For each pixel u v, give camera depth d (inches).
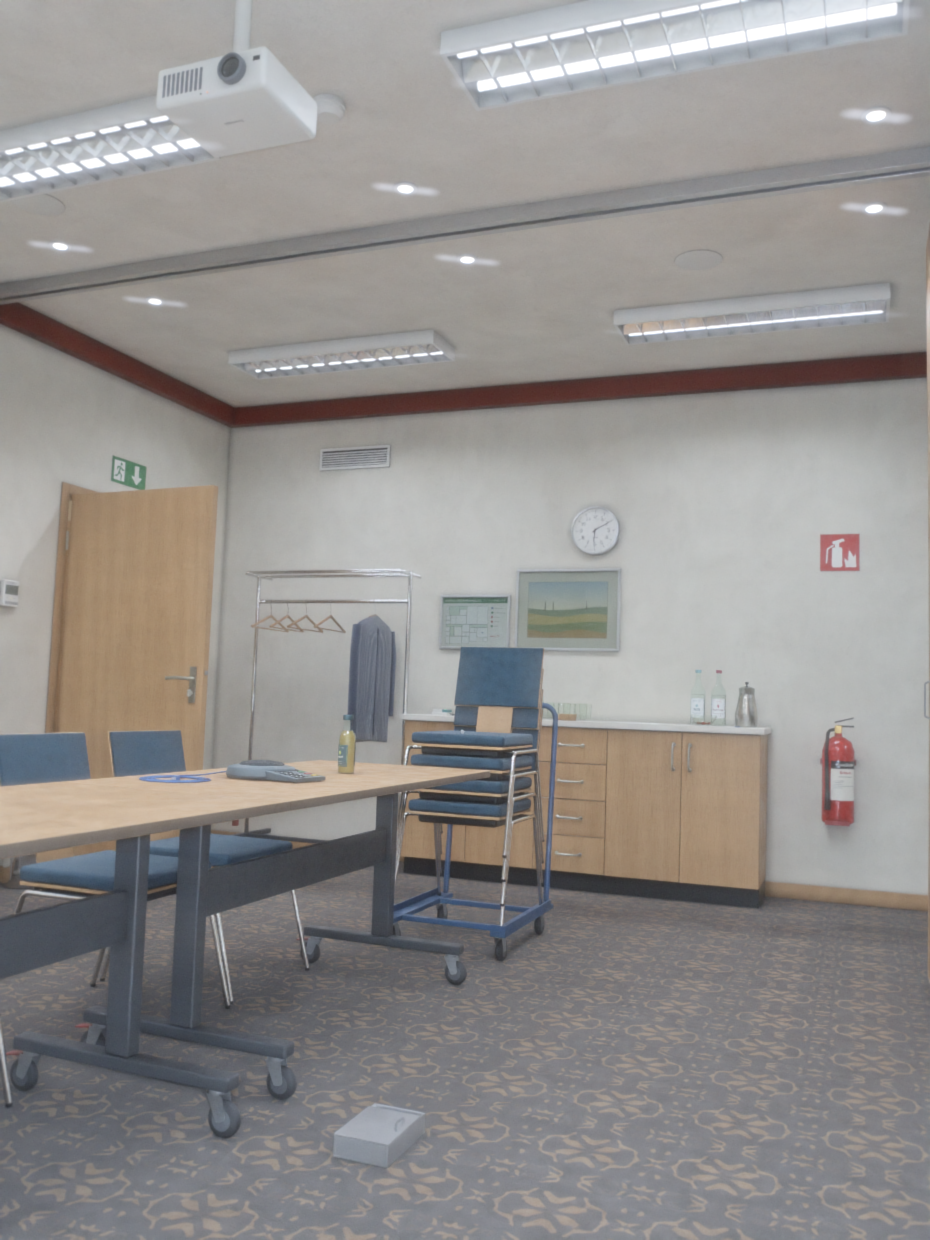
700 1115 97.62
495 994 136.25
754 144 135.64
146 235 169.50
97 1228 72.94
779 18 106.87
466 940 166.52
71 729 211.71
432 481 251.49
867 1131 94.83
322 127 135.35
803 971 153.40
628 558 232.21
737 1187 82.92
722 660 222.72
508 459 244.83
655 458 232.03
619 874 209.63
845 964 158.40
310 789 107.24
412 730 228.99
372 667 236.90
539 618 238.09
